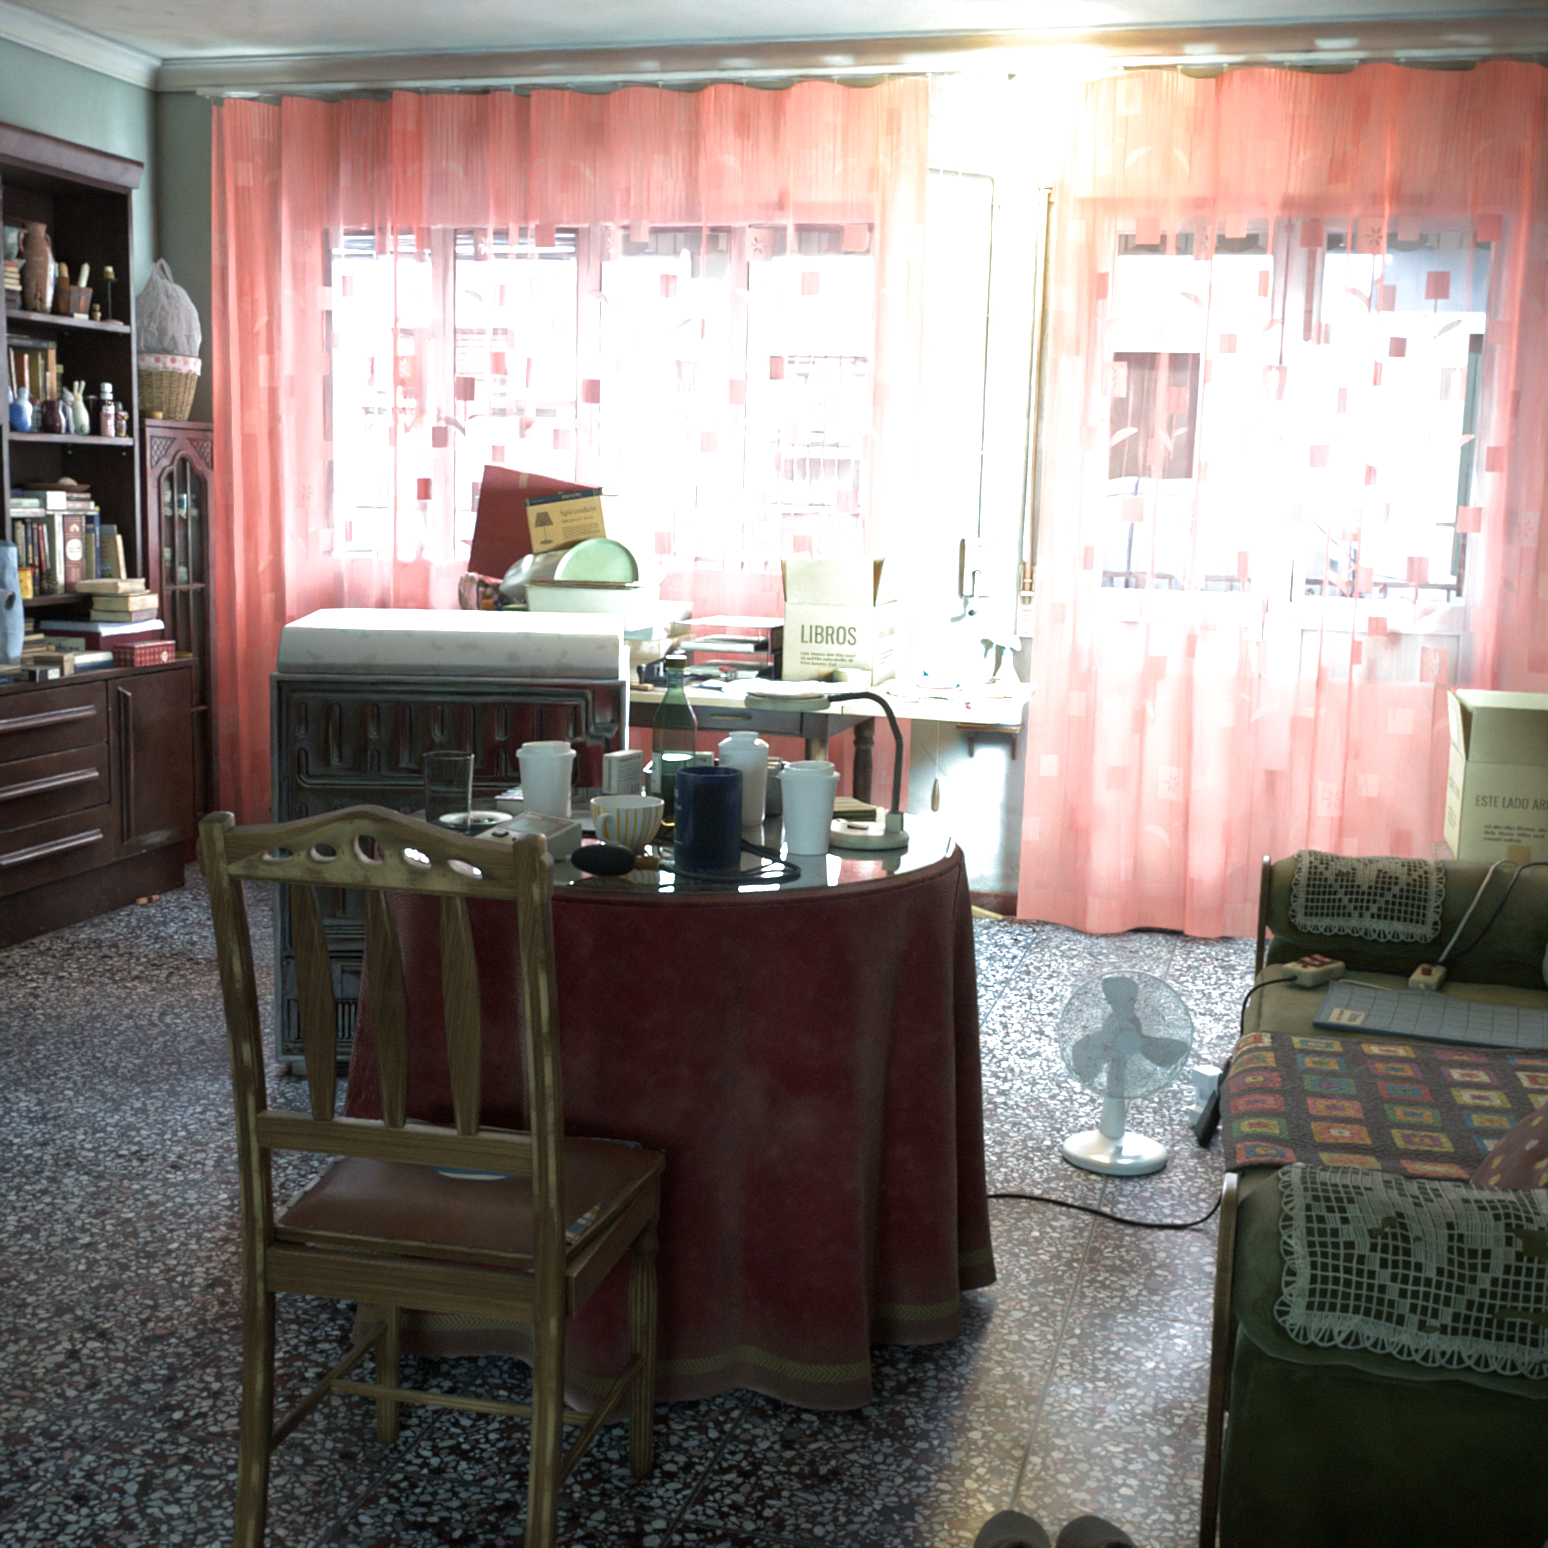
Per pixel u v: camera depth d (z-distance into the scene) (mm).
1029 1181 3598
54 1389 2687
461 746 4018
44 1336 2849
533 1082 2016
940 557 5745
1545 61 5121
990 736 5781
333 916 4049
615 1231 2242
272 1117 2104
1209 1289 3130
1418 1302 1776
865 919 2646
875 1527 2388
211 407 6322
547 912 1959
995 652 5741
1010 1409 2704
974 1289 3039
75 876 5395
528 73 5853
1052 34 5380
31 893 5210
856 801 3253
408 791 4022
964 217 5585
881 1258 2842
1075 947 5453
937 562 5750
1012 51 5460
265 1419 2169
